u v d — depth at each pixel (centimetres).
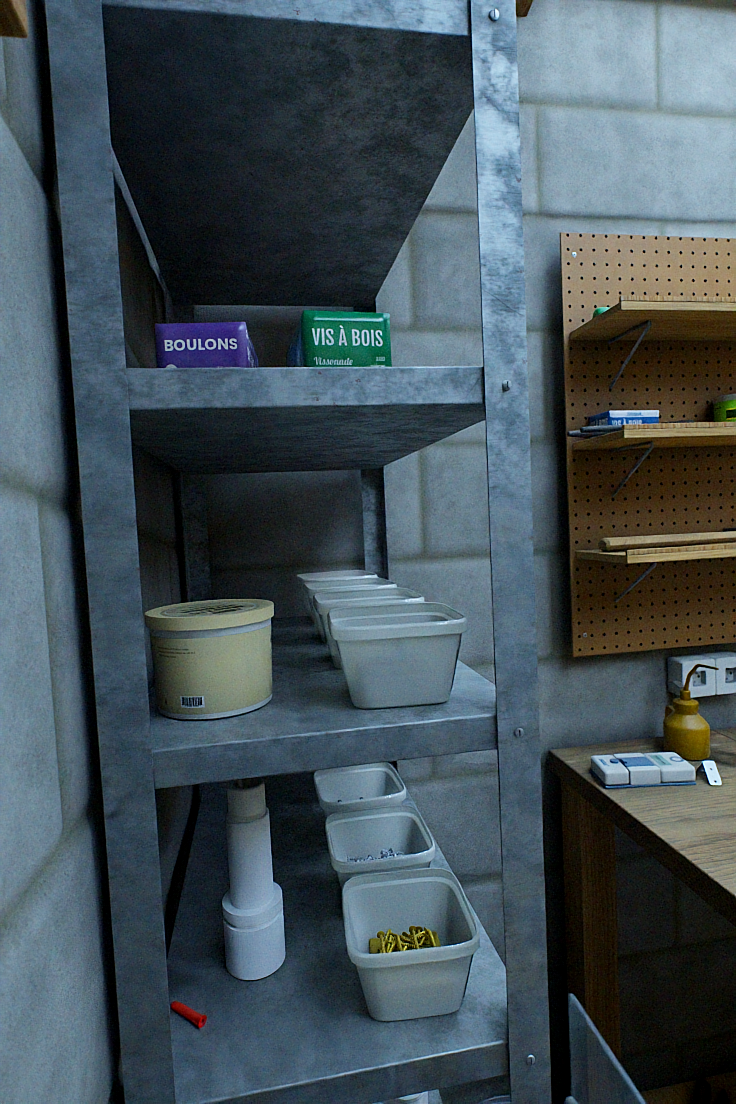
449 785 115.4
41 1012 33.5
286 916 68.4
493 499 48.2
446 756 115.1
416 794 114.4
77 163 41.9
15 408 34.9
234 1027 53.6
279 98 52.4
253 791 59.4
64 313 45.1
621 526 114.4
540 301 114.3
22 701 33.5
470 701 52.9
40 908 34.4
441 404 47.6
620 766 101.2
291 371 45.4
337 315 49.9
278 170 63.1
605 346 112.2
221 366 49.9
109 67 48.0
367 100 53.2
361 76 50.3
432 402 47.4
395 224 76.0
